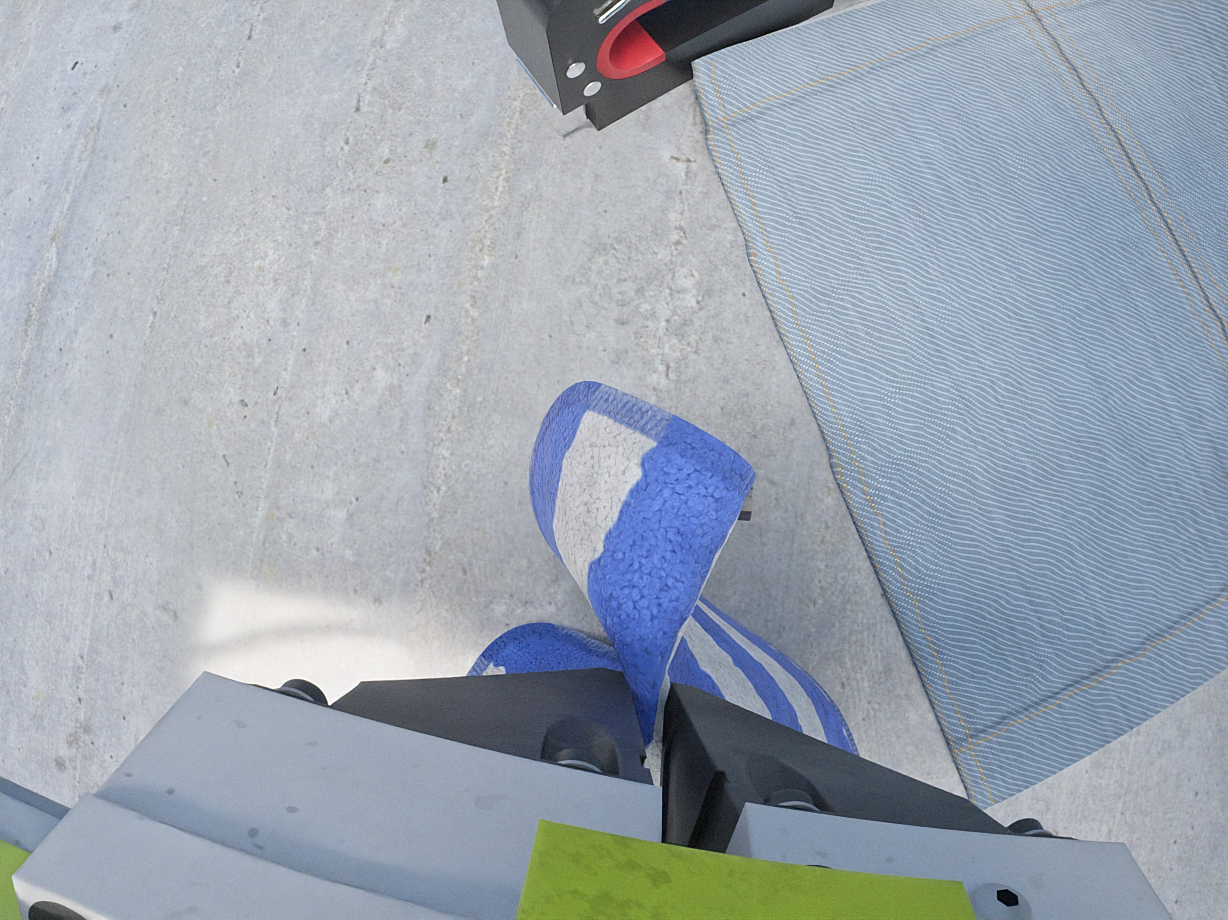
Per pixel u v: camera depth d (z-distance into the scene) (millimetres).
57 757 254
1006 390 248
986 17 267
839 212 260
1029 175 257
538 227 269
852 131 264
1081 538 239
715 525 129
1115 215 253
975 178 258
